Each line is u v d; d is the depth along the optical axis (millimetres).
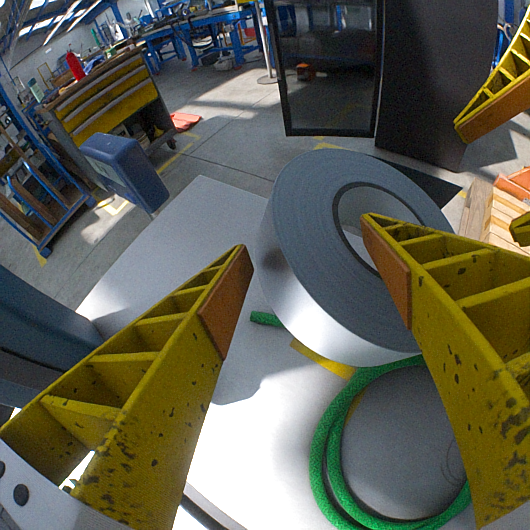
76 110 1091
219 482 162
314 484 146
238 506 150
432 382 175
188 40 2857
